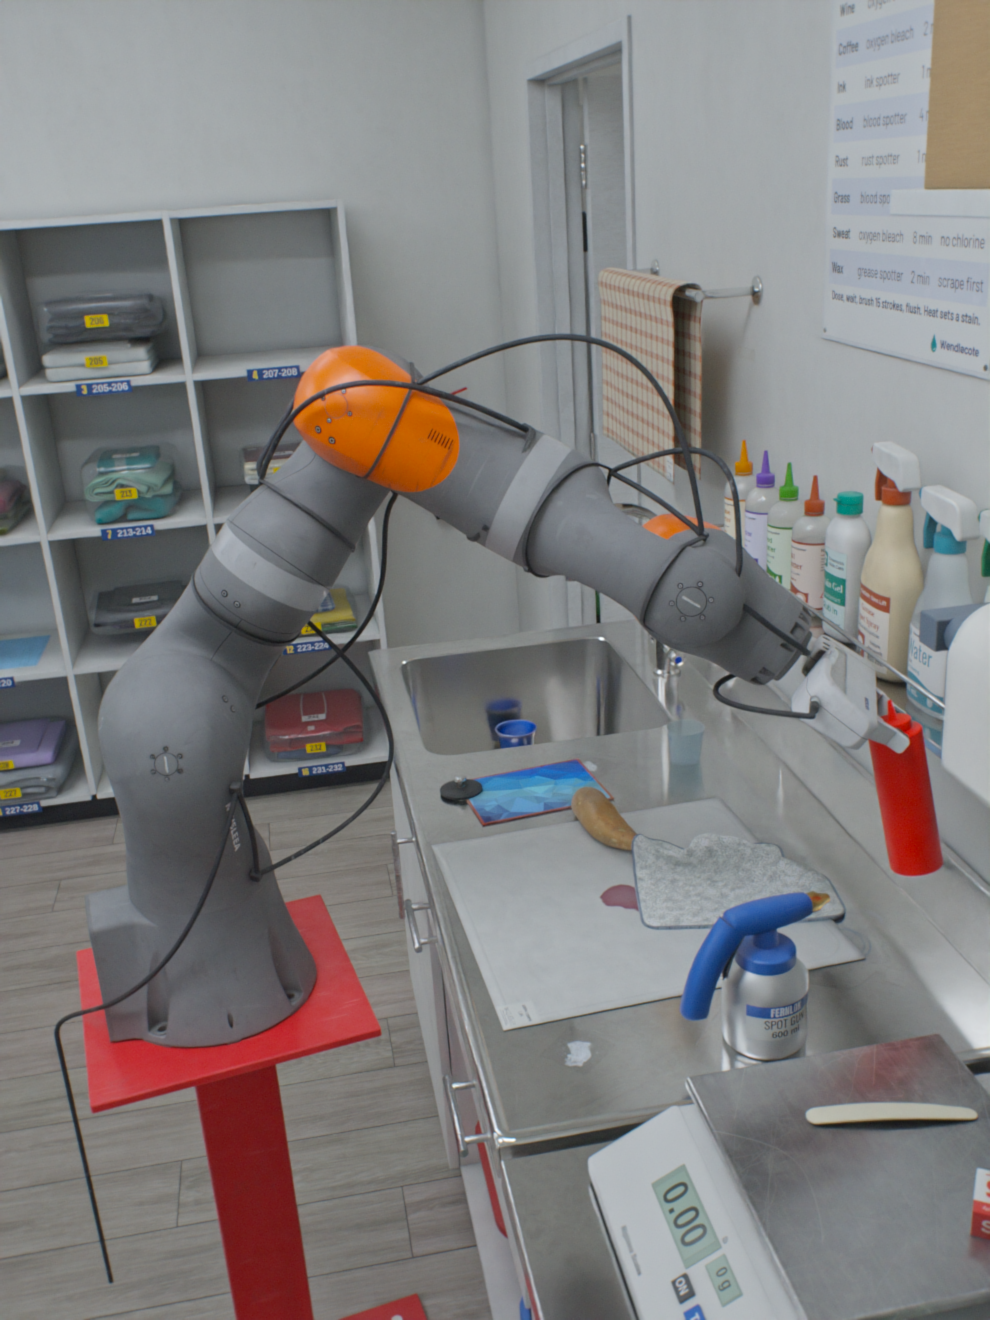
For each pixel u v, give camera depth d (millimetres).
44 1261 2333
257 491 1384
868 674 1363
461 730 2668
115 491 3667
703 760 2071
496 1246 2163
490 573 4402
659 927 1614
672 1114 1208
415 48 3799
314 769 4042
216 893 1449
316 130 3827
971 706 1006
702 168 2129
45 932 3393
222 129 3780
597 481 1296
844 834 1817
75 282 3830
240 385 4018
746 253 1982
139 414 3993
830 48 1612
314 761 4066
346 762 4058
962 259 1368
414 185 3929
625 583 1257
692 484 1260
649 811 1914
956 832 1542
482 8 3795
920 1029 1403
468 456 1279
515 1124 1302
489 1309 2174
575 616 3827
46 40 3621
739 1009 1358
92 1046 1490
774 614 1284
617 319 2301
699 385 2035
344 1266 2279
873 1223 1025
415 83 3832
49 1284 2282
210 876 1409
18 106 3664
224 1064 1444
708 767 2046
